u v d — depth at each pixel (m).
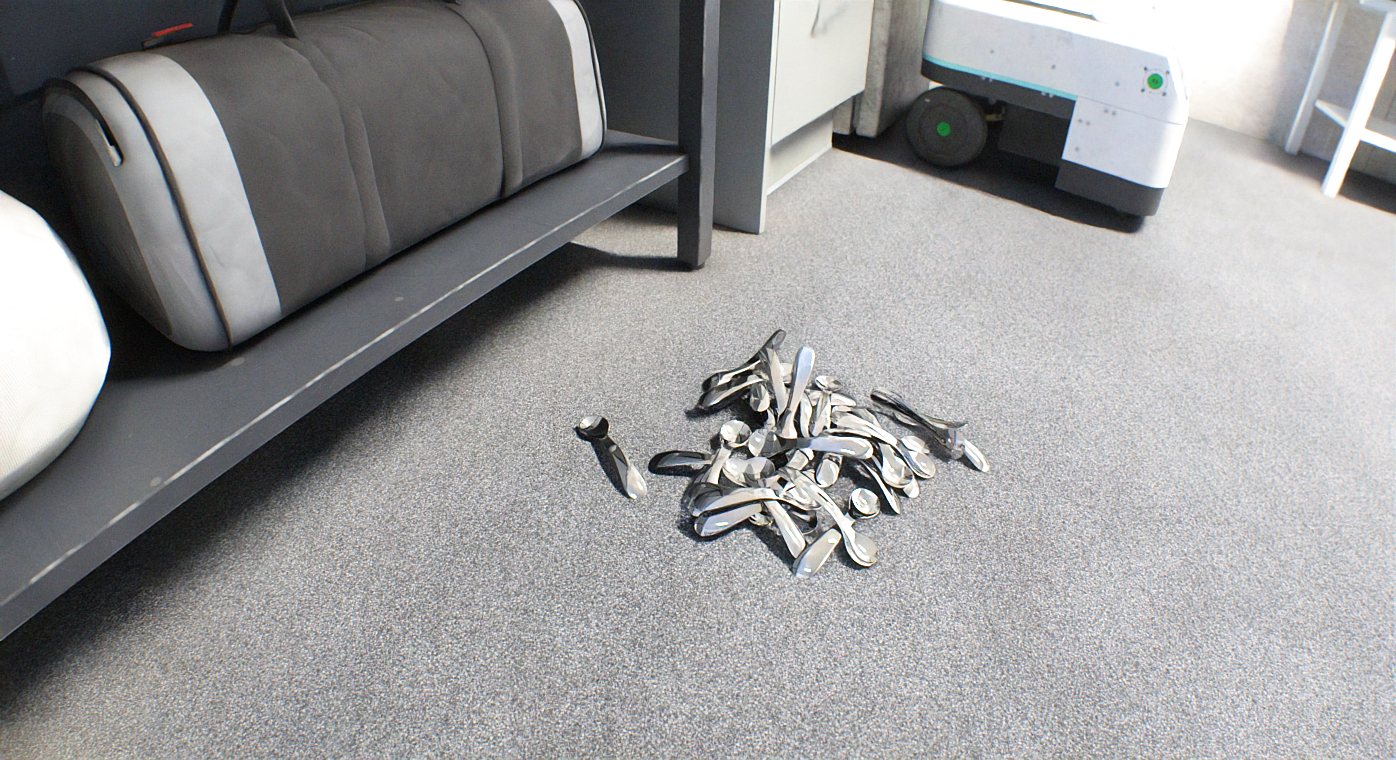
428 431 0.729
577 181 0.839
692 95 0.876
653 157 0.913
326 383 0.516
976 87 1.296
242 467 0.665
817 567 0.589
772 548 0.614
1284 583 0.547
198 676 0.462
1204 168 1.662
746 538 0.623
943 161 1.432
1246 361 0.870
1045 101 1.218
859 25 1.267
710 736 0.465
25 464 0.358
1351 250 1.269
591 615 0.550
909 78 1.595
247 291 0.497
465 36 0.643
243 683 0.465
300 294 0.550
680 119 0.905
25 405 0.348
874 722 0.472
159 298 0.460
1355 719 0.418
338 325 0.569
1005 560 0.597
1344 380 0.833
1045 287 1.027
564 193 0.807
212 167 0.442
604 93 1.150
